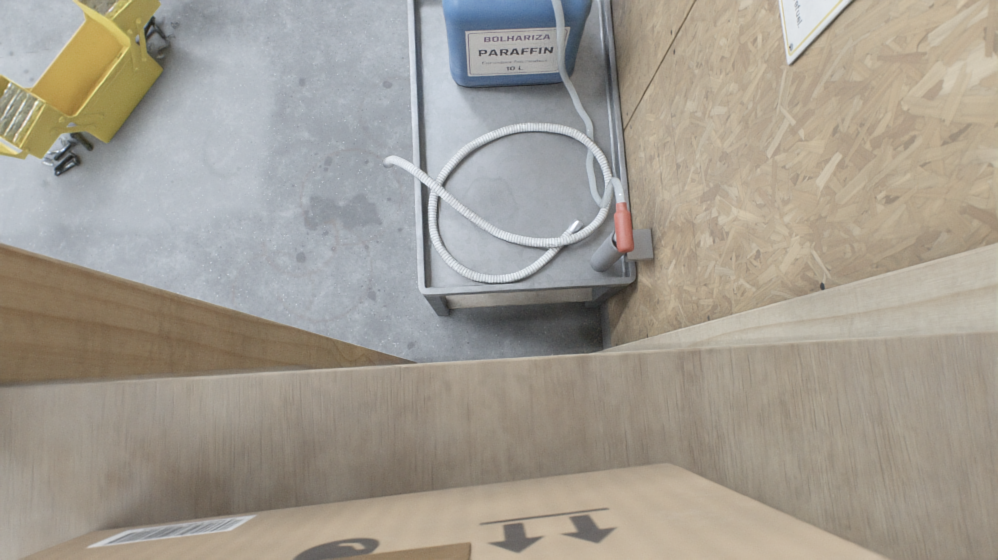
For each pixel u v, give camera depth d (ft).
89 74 5.486
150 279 5.322
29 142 4.779
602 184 4.166
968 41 1.250
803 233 1.921
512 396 0.581
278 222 5.425
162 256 5.356
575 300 4.948
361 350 2.489
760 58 2.141
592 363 0.588
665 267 3.365
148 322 0.914
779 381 0.588
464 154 4.131
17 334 0.656
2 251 0.642
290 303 5.314
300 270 5.361
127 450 0.566
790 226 1.998
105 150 5.496
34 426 0.568
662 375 0.587
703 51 2.655
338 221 5.437
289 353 1.567
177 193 5.447
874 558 0.259
